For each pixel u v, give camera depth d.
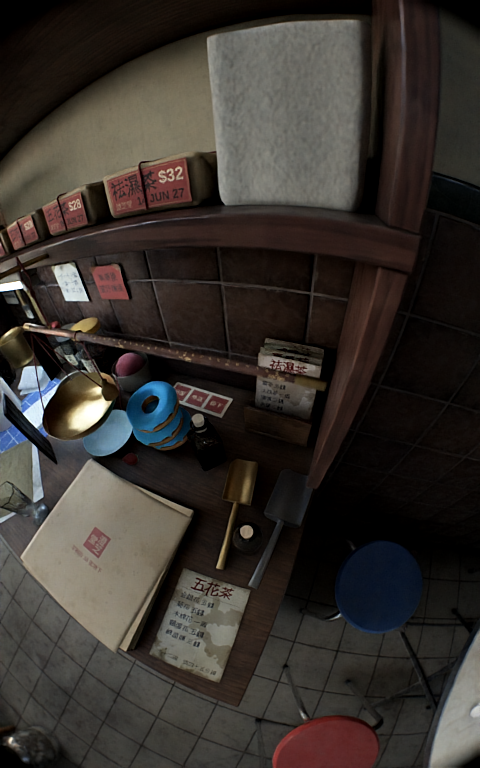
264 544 0.325
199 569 0.301
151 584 0.267
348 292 0.330
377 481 0.655
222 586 0.282
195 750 0.326
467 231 0.196
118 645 0.199
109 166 0.282
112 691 0.497
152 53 0.129
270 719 0.449
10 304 0.735
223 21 0.085
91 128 0.228
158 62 0.142
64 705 0.375
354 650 0.638
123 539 0.311
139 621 0.228
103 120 0.217
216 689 0.177
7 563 0.842
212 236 0.134
